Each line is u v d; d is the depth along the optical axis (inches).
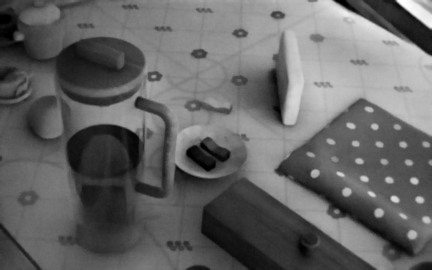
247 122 39.06
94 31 44.78
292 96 37.45
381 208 33.62
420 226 33.35
